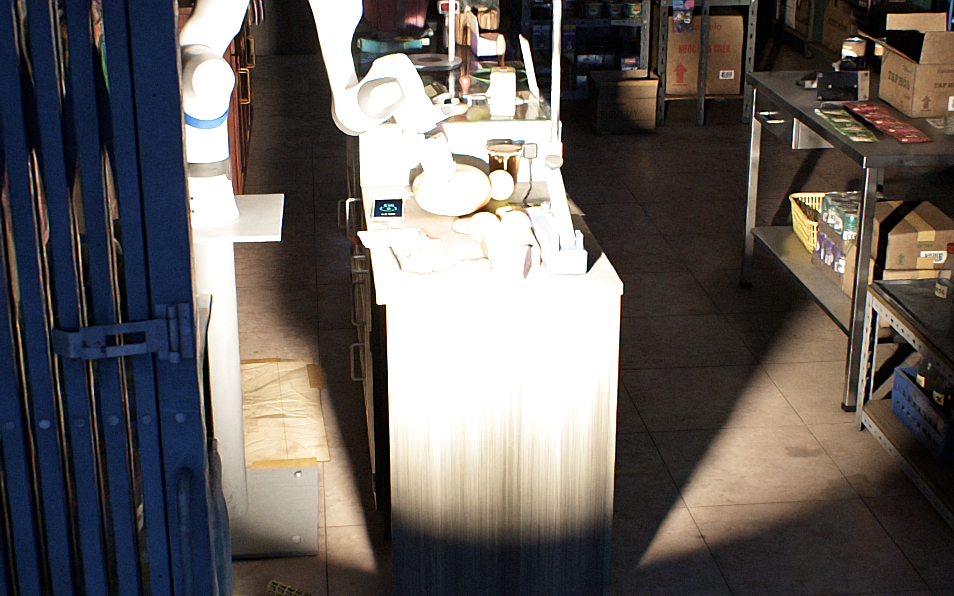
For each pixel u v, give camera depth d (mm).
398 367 3091
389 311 3048
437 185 3482
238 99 6029
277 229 3386
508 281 3092
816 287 4691
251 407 4352
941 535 3658
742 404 4391
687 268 5550
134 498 1522
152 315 1426
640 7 7545
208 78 3255
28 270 1397
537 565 3287
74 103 1351
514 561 3277
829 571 3496
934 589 3421
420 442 3154
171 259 1410
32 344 1422
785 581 3453
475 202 3494
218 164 3399
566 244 3104
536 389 3144
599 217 6157
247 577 3464
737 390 4488
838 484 3912
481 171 3564
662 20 7493
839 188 6576
